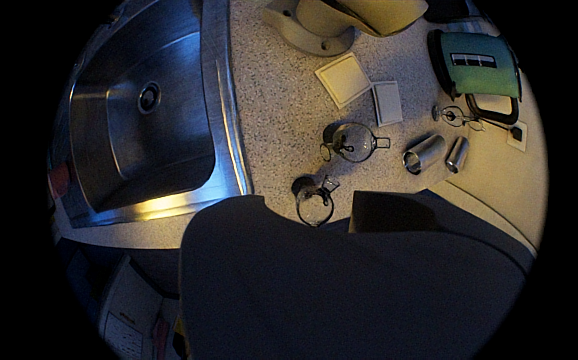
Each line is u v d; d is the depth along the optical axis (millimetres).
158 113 243
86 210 116
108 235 158
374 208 72
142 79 189
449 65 138
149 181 232
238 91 151
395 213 58
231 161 179
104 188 182
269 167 196
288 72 154
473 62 79
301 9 90
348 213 258
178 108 256
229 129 163
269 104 165
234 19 107
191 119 275
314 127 188
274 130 179
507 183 142
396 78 179
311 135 191
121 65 118
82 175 99
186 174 231
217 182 185
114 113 185
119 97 175
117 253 1048
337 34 118
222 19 101
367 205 78
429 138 218
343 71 158
